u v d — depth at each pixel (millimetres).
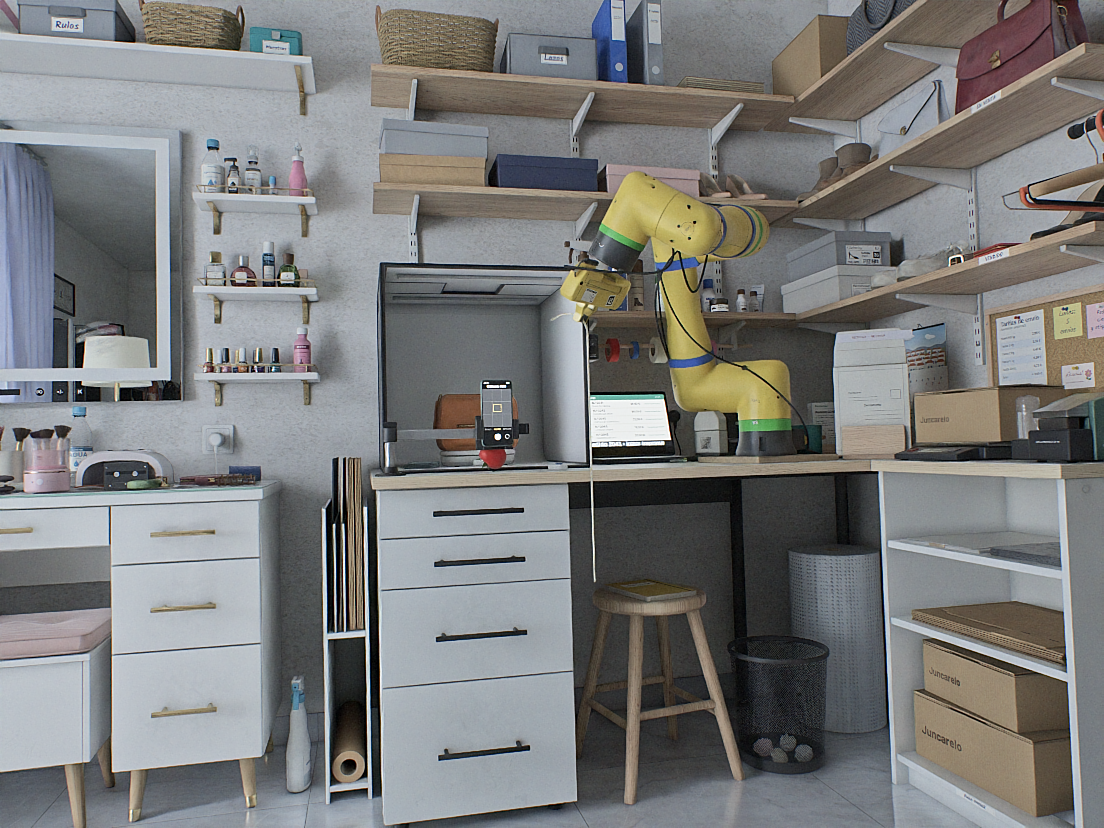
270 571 2079
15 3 2245
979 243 2146
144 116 2306
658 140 2655
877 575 2336
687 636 2597
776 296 2724
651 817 1797
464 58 2295
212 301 2323
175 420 2286
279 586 2286
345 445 2387
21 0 2087
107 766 2026
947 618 1812
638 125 2642
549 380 2374
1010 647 1624
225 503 1875
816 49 2403
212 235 2332
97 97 2281
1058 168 1903
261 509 1920
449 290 2259
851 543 2740
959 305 2132
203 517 1863
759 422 2067
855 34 2284
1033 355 1969
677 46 2687
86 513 1809
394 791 1727
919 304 2284
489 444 1811
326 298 2395
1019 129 1886
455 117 2508
